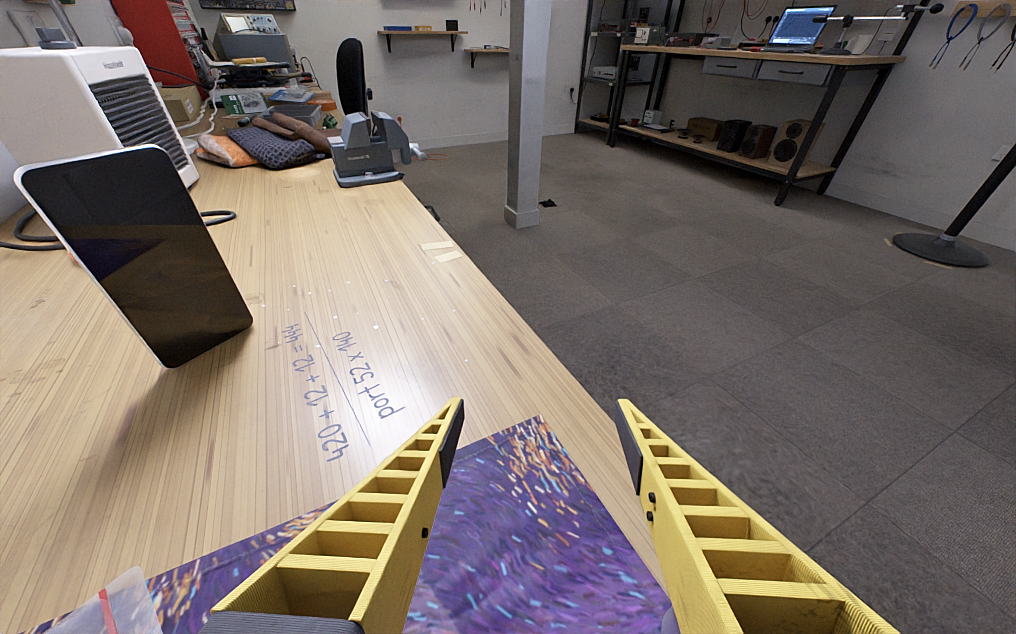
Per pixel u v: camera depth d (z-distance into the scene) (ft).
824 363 4.564
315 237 1.663
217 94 4.199
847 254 6.794
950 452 3.612
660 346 4.786
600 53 13.291
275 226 1.751
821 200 8.944
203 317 1.033
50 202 0.730
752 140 9.138
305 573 0.266
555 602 0.611
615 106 12.315
